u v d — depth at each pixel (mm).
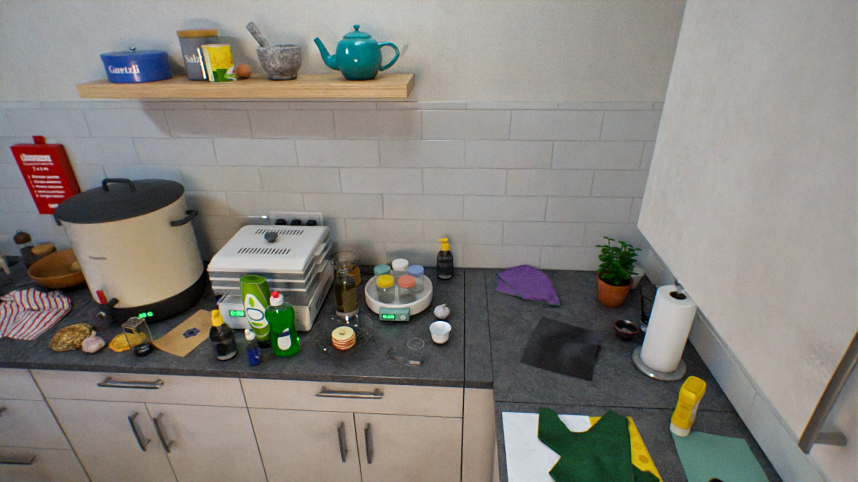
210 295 1661
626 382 1259
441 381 1282
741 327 589
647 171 1583
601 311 1547
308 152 1637
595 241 1721
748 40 587
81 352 1396
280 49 1324
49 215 1839
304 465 1534
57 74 1577
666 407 1181
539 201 1662
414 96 1528
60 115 1637
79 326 1448
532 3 1377
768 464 1033
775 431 1021
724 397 1208
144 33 1494
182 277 1518
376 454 1482
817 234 467
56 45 1532
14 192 1798
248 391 1388
